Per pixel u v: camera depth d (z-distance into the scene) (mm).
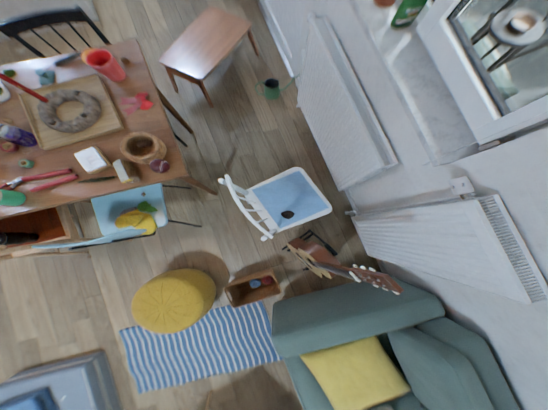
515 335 696
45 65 892
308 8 1101
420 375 857
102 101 868
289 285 1513
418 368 853
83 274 1511
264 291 1419
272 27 1726
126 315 1482
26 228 1100
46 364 1442
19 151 849
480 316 809
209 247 1539
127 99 876
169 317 1150
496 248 532
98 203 1118
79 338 1462
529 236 542
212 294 1318
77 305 1487
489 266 574
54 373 1281
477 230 564
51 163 844
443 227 678
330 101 1064
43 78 876
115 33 1729
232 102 1668
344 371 941
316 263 998
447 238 679
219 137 1635
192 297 1179
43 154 849
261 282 1514
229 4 1768
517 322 670
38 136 843
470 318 865
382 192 1121
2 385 1280
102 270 1515
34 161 845
